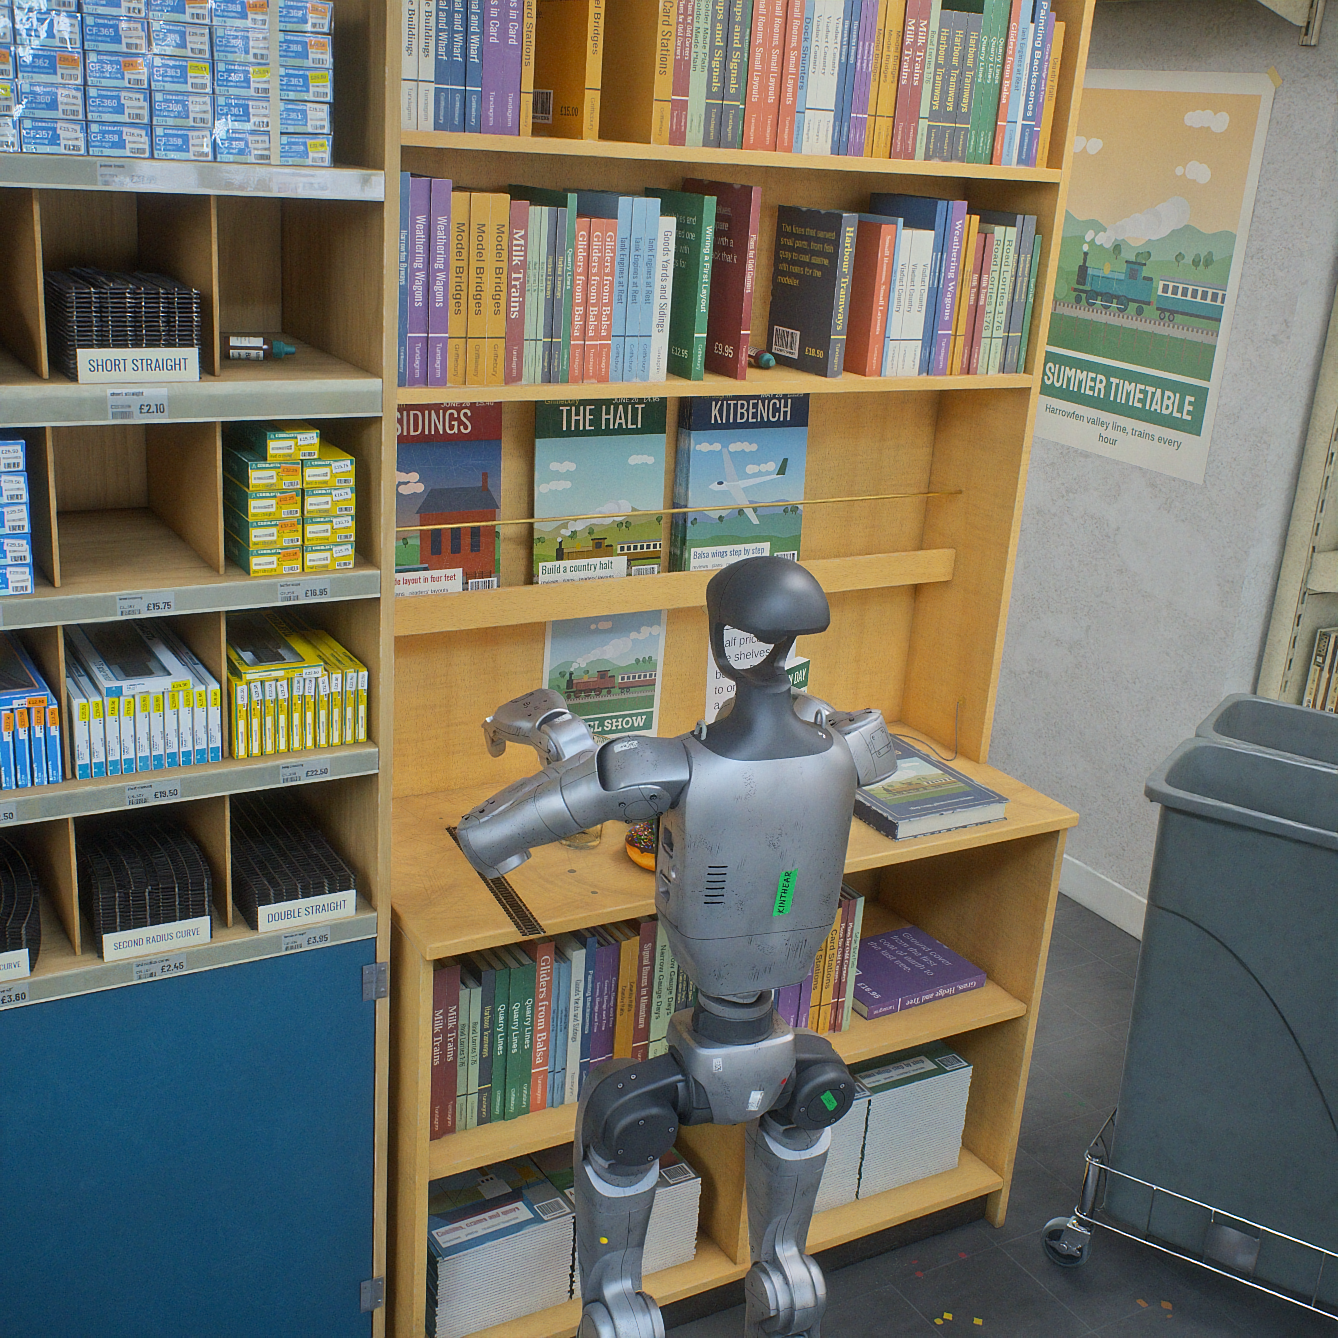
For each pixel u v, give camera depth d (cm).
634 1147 184.4
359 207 179.9
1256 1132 244.8
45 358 164.0
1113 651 380.6
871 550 269.3
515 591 227.7
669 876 177.7
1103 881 389.7
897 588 274.7
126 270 196.7
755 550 251.6
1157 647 368.6
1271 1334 256.6
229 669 188.2
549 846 226.8
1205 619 355.7
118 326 166.0
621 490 235.7
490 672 240.0
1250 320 336.8
